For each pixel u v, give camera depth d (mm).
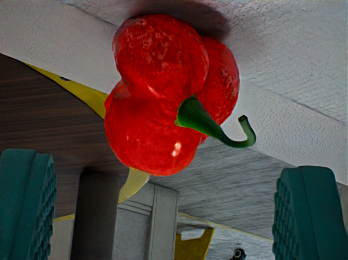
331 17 231
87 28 251
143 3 232
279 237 189
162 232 3130
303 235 170
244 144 206
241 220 3600
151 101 222
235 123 320
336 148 339
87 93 433
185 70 218
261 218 3536
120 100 228
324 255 164
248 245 4089
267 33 244
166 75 217
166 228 3147
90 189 564
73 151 529
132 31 224
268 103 298
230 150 2689
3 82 425
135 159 228
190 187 3155
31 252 163
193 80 220
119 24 246
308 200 179
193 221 3690
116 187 572
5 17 248
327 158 352
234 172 2921
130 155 228
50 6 239
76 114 462
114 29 250
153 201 3134
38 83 422
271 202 3271
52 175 190
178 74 218
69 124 479
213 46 238
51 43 263
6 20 250
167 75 217
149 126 223
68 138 504
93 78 288
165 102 221
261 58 261
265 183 3022
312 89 281
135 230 3070
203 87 231
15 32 258
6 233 163
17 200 172
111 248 561
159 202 3149
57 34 257
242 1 227
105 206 562
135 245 3056
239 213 3483
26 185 177
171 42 218
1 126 492
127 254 3023
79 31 254
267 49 254
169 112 220
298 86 280
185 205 3426
